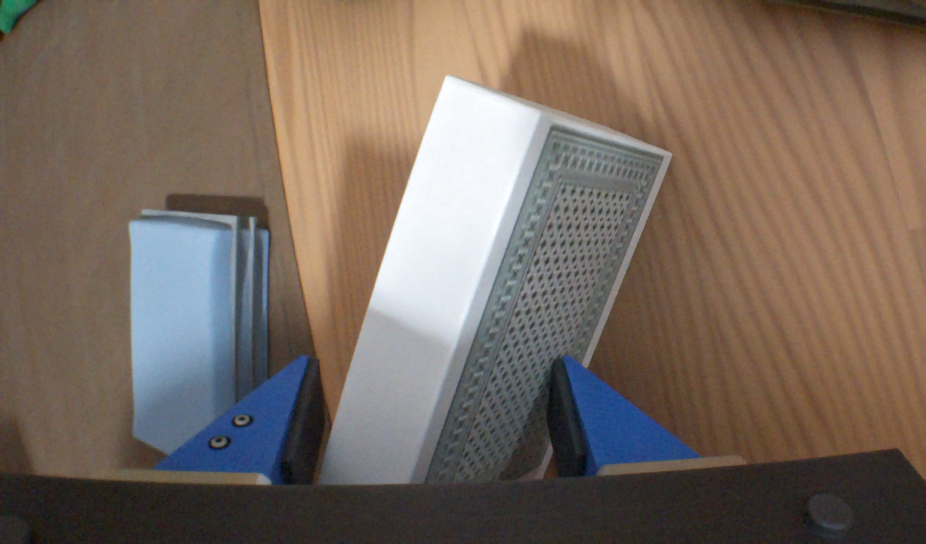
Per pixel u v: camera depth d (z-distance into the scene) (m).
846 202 0.136
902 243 0.131
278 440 0.101
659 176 0.148
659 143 0.152
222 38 0.217
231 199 0.213
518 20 0.167
